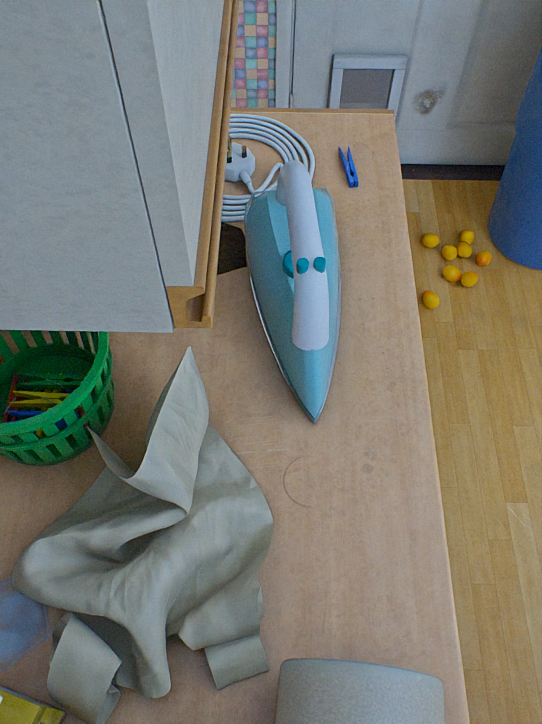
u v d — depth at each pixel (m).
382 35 1.783
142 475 0.516
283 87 1.901
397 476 0.636
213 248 0.464
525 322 1.831
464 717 0.525
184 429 0.567
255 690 0.536
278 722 0.452
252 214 0.745
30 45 0.267
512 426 1.657
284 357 0.679
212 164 0.465
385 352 0.713
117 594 0.507
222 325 0.732
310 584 0.581
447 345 1.790
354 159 0.879
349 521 0.612
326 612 0.568
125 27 0.261
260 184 0.853
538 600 1.430
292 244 0.622
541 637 1.390
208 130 0.475
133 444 0.654
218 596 0.537
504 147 2.089
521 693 1.333
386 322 0.734
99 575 0.525
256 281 0.732
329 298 0.675
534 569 1.466
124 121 0.298
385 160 0.878
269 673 0.543
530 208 1.756
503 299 1.875
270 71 1.874
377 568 0.588
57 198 0.341
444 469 1.595
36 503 0.621
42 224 0.358
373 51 1.824
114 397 0.683
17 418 0.659
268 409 0.675
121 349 0.715
